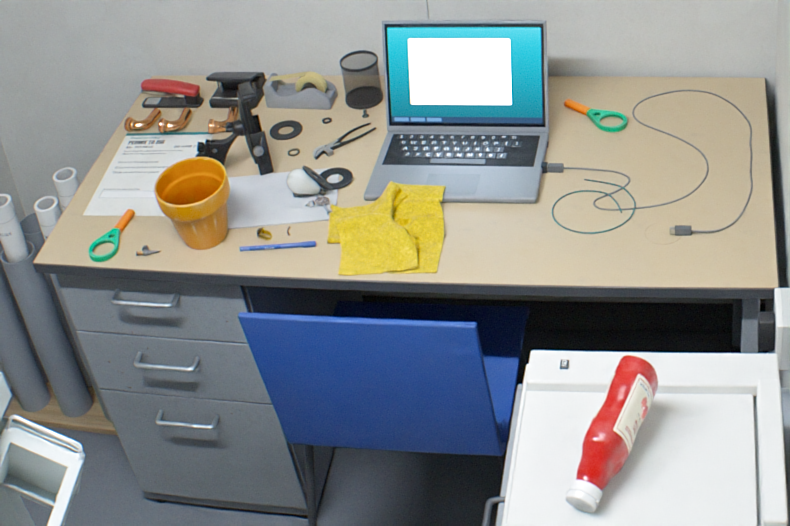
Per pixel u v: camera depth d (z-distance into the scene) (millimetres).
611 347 3075
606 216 2308
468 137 2494
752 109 2622
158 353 2285
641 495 1538
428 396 2063
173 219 2116
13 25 2658
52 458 1500
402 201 2318
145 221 2258
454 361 2001
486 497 2653
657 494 1540
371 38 2690
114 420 2396
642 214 2315
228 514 2558
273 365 2021
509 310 2521
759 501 1549
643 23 2675
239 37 2685
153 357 2291
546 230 2270
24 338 2670
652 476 1566
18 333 2641
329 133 2527
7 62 2712
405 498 2638
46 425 2722
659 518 1507
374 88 2667
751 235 2266
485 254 2208
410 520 2585
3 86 2748
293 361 2012
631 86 2694
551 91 2674
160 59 2713
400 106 2496
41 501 1496
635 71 2737
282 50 2704
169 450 2438
